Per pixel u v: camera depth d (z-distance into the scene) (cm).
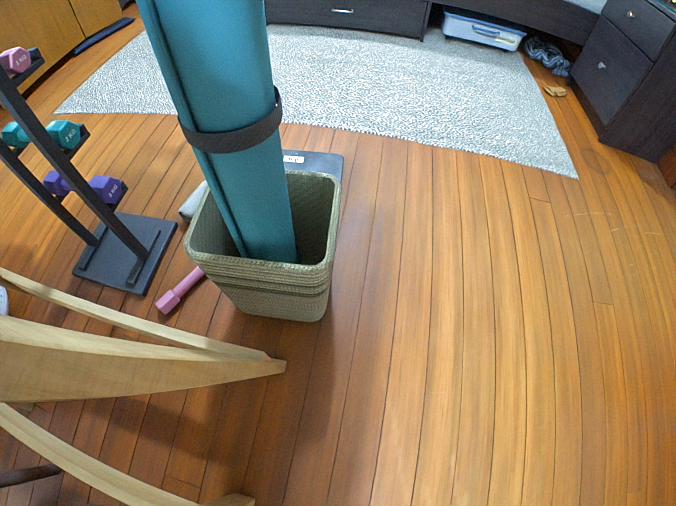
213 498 48.6
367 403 59.3
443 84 118.4
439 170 92.4
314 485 51.0
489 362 63.4
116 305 68.0
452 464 52.7
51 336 9.4
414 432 56.3
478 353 64.5
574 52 160.4
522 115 110.7
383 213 83.4
